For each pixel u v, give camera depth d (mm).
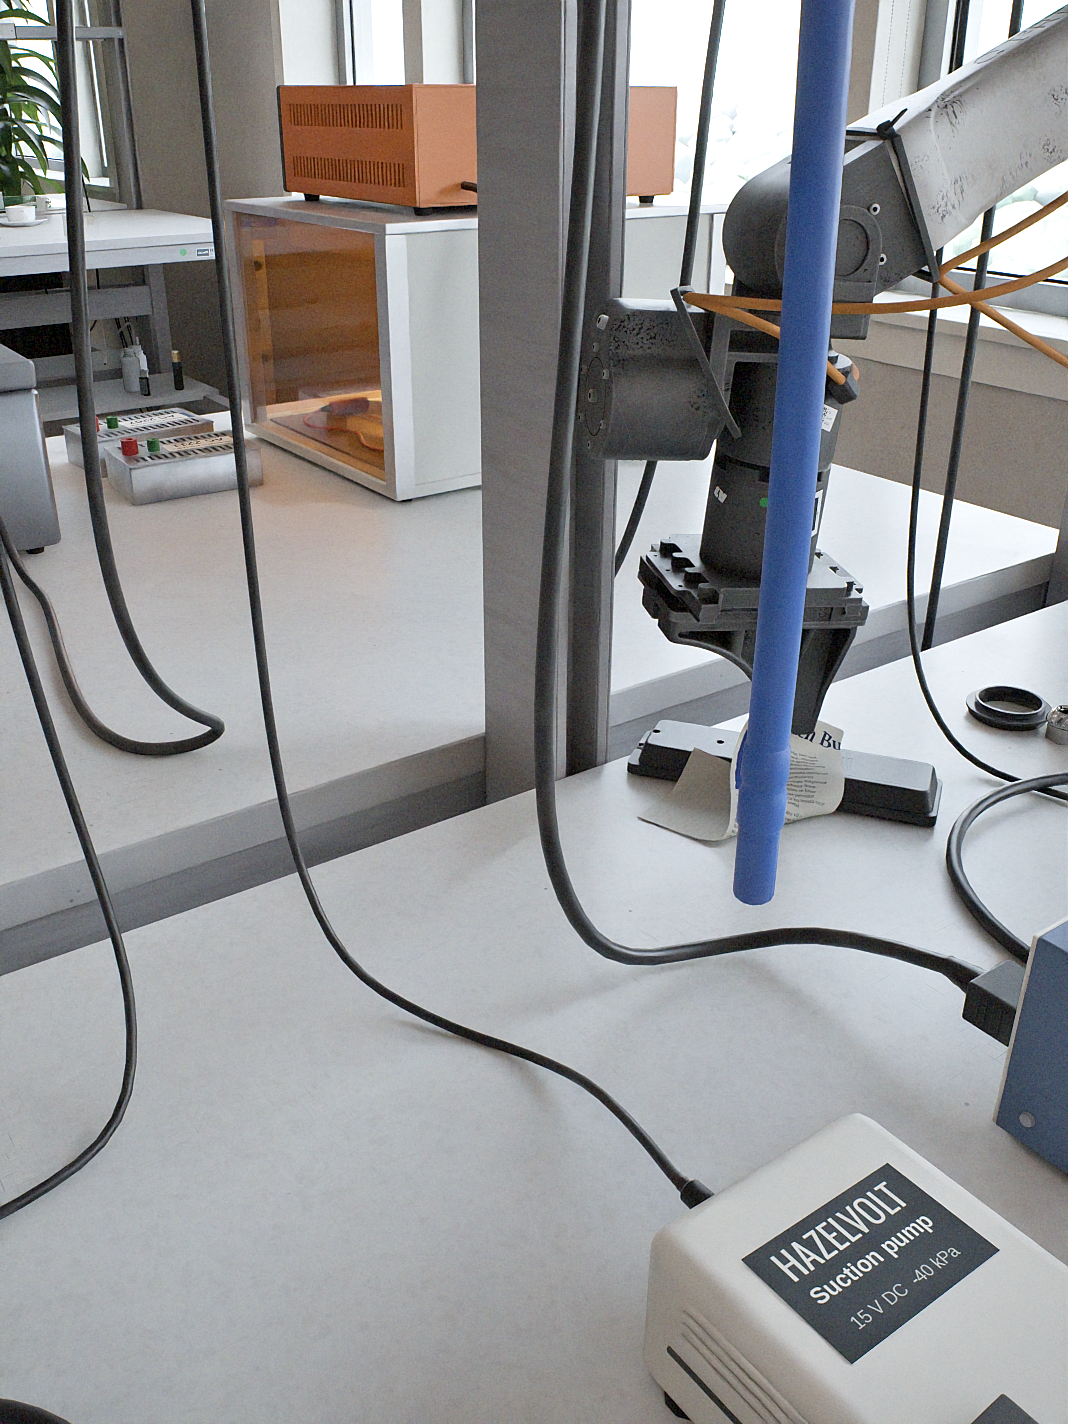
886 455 2356
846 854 650
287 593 984
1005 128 546
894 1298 332
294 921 597
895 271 554
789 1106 488
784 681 168
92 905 664
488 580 721
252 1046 518
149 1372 384
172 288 4988
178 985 554
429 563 1046
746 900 184
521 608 700
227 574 1022
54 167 6307
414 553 1068
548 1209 443
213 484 1224
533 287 617
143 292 4307
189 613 946
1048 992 436
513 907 607
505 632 720
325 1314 404
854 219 533
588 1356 391
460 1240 431
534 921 597
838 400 576
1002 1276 338
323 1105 488
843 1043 521
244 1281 415
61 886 641
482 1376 384
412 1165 461
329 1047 518
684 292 586
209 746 755
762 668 168
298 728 776
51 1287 412
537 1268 420
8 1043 519
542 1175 457
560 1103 490
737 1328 328
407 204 1127
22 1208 441
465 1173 458
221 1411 373
